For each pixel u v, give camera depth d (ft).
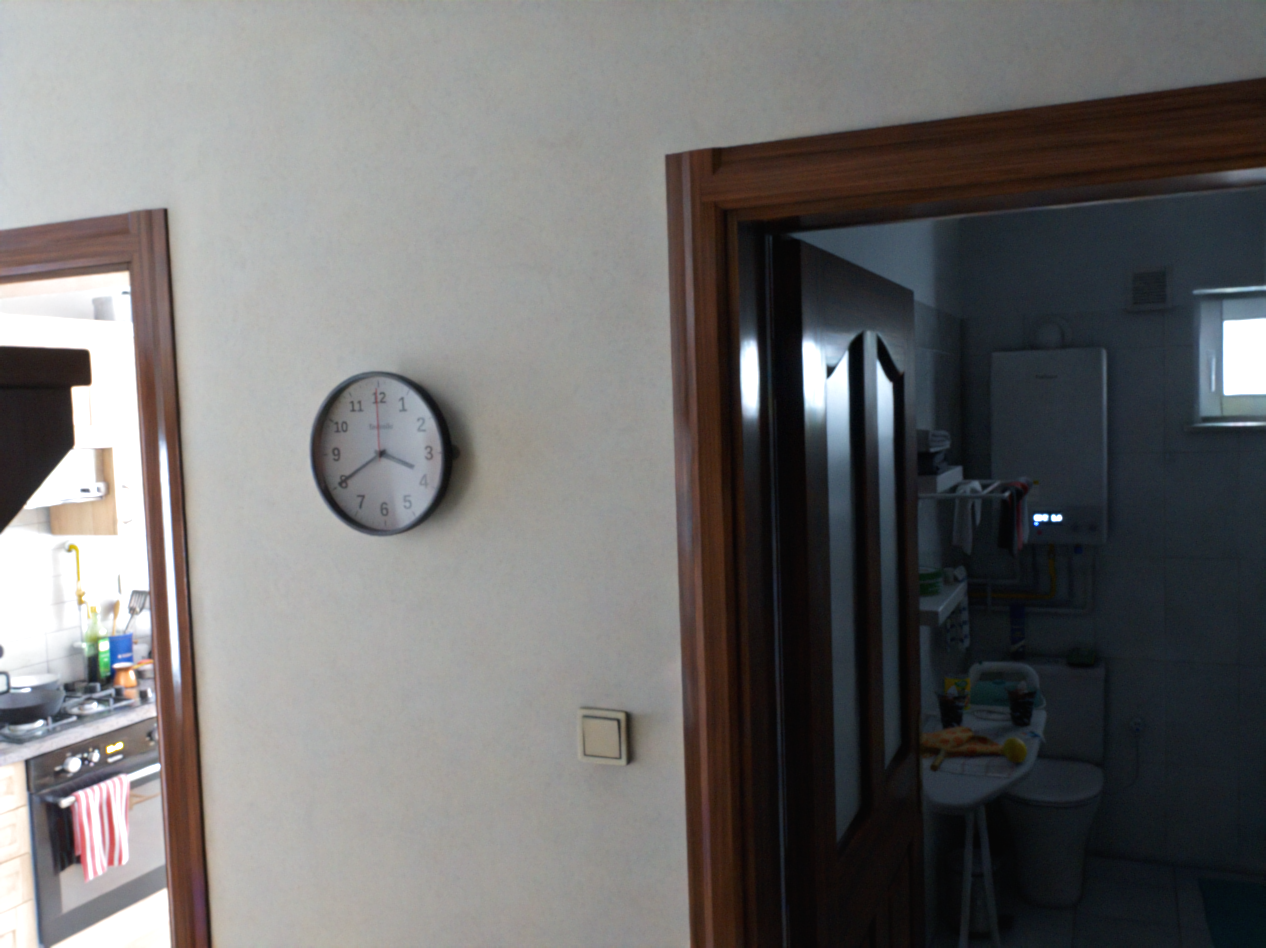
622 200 5.366
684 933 5.513
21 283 7.010
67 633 13.739
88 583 14.013
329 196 6.030
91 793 11.475
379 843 6.207
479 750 5.906
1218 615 14.087
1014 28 4.628
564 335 5.538
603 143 5.384
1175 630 14.293
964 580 13.081
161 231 6.474
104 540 14.241
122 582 14.451
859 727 7.142
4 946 10.918
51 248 6.801
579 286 5.487
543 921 5.826
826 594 6.136
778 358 5.737
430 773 6.039
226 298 6.357
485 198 5.657
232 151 6.266
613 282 5.415
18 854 11.051
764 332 5.532
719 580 5.261
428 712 6.016
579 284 5.486
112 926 12.062
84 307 14.020
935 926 12.864
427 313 5.840
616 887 5.644
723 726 5.305
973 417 15.080
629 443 5.442
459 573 5.877
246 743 6.534
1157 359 14.152
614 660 5.557
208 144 6.329
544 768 5.759
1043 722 11.266
